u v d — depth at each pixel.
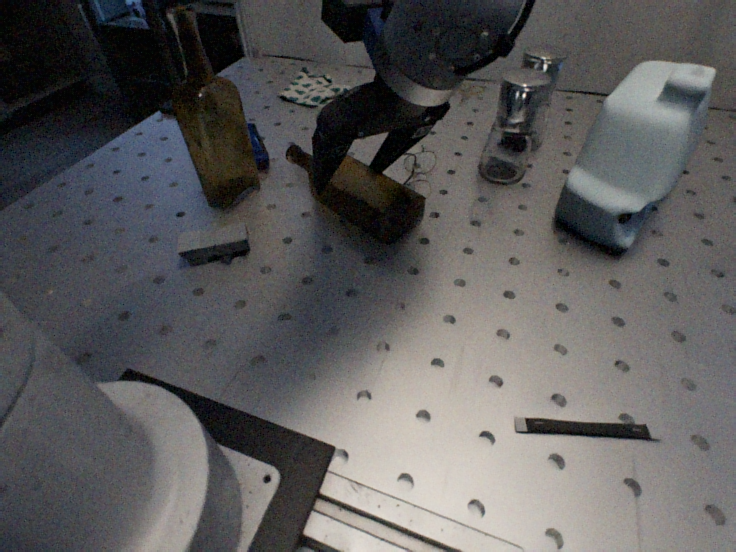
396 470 0.303
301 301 0.419
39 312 0.415
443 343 0.380
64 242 0.489
